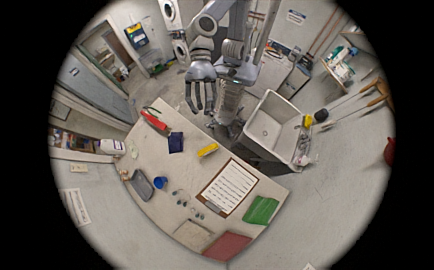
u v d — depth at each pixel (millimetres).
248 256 199
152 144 460
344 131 214
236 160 453
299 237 134
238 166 439
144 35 848
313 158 382
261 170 984
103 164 281
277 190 396
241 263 169
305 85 947
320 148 360
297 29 522
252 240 281
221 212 355
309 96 743
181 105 1595
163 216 319
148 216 301
